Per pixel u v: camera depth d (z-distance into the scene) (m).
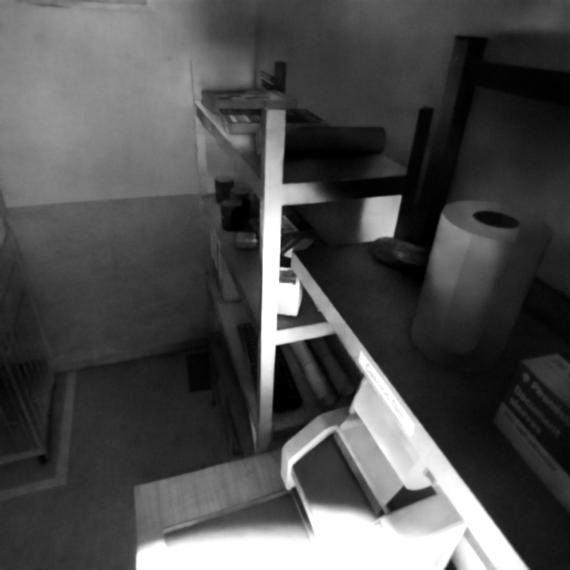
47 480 2.015
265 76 1.964
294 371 1.467
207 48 1.986
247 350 1.523
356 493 0.894
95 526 1.846
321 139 1.006
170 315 2.689
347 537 0.851
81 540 1.793
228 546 0.965
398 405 0.541
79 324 2.512
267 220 0.876
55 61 1.815
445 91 0.785
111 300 2.499
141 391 2.532
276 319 1.090
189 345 2.850
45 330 2.459
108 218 2.245
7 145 1.917
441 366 0.588
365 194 0.925
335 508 0.899
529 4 0.665
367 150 1.053
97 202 2.184
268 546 0.970
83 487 1.997
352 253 0.865
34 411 1.970
